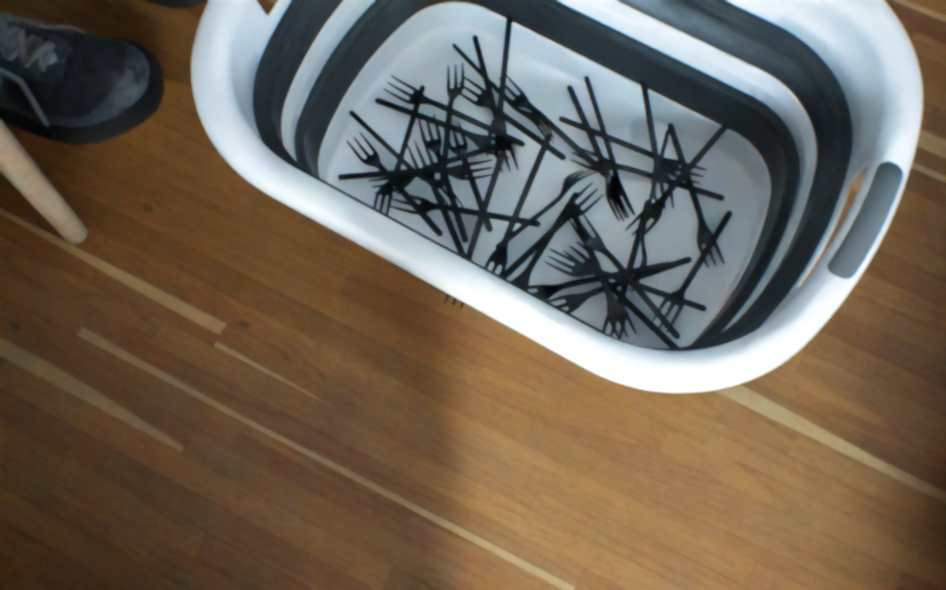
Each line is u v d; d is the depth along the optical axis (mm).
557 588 933
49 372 997
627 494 959
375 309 1015
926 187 1054
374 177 1045
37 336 1008
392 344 1004
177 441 976
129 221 1045
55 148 1070
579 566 939
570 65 1077
